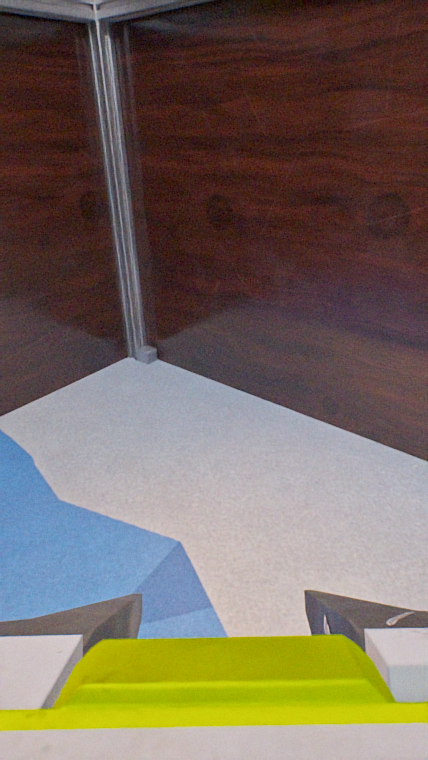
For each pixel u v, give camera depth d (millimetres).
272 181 641
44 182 730
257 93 607
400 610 100
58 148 732
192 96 670
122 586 493
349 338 658
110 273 877
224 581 494
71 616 102
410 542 532
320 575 497
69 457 686
